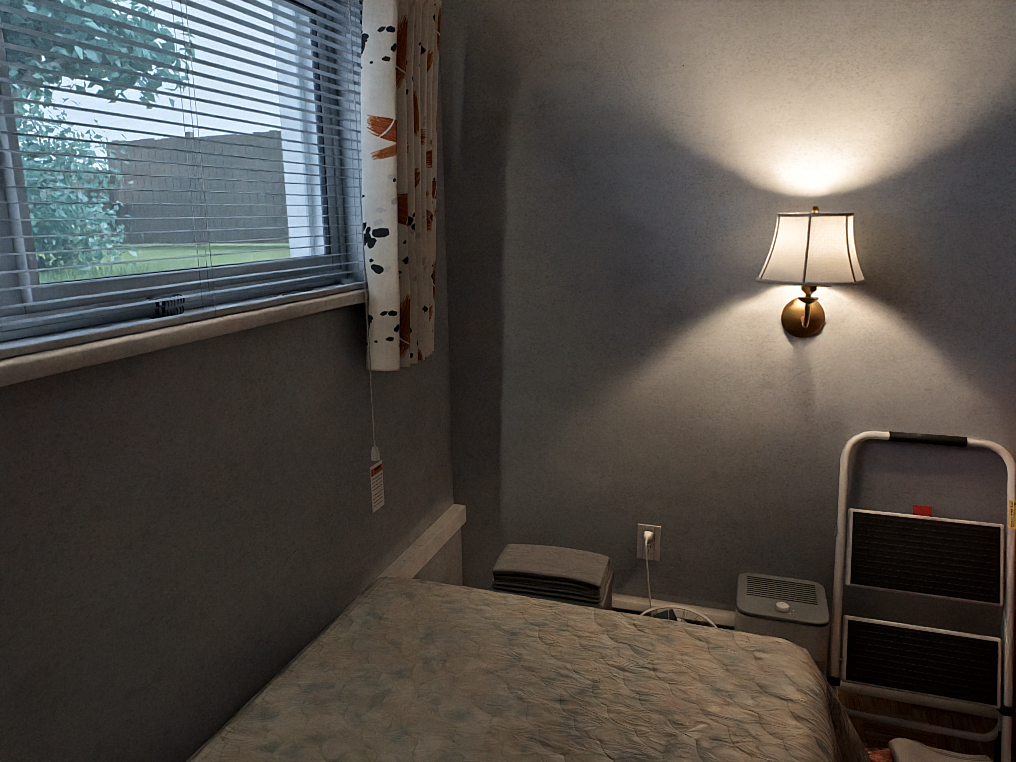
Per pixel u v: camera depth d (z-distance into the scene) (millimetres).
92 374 1063
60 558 1030
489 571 2443
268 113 1367
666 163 1986
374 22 1573
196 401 1268
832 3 1781
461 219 2213
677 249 2024
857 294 1899
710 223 1981
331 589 1729
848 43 1788
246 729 1249
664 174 1994
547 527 2337
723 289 2006
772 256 1768
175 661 1256
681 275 2035
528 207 2137
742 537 2135
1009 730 1755
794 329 1950
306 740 1222
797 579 1959
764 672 1383
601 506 2261
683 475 2154
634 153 2008
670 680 1365
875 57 1775
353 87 1587
